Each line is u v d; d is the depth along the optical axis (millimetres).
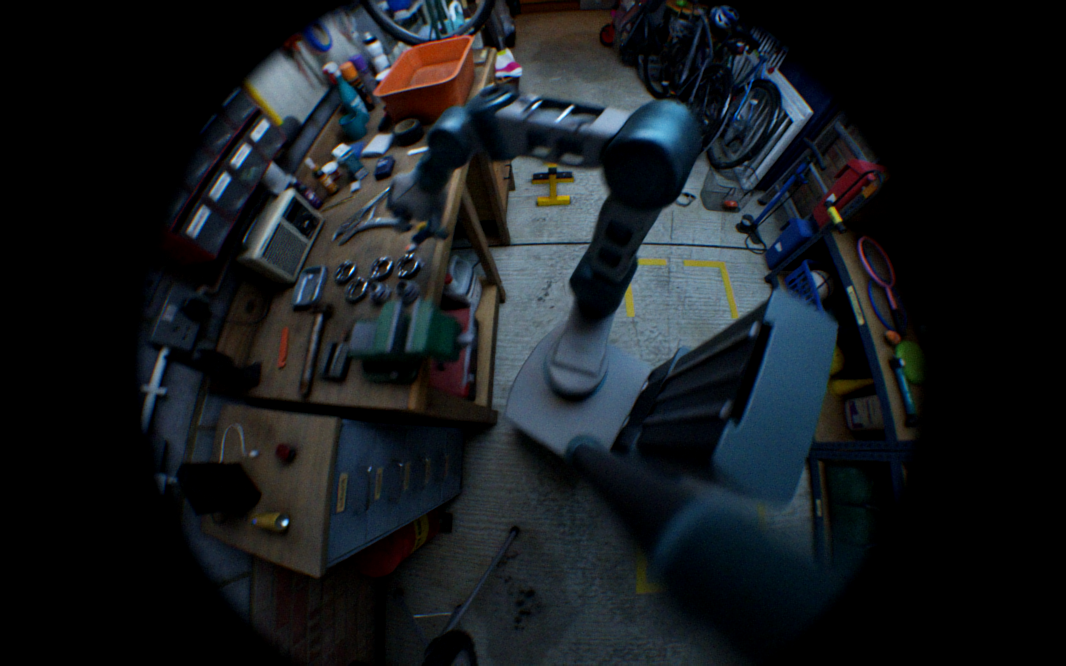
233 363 549
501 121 283
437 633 1095
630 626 1041
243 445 518
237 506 429
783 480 194
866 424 999
